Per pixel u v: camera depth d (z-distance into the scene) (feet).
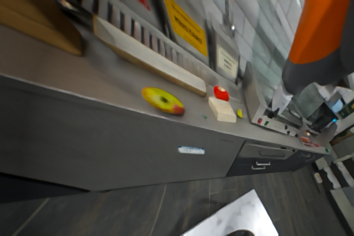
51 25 1.025
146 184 2.601
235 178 4.301
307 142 3.638
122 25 1.482
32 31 1.042
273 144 2.385
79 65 1.092
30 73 0.954
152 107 1.186
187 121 1.314
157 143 1.541
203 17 1.634
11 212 2.287
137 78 1.264
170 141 1.550
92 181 2.057
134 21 1.585
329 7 0.646
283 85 1.179
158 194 2.898
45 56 1.032
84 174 1.862
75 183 2.018
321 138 4.380
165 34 1.821
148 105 1.177
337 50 0.762
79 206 2.459
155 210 2.766
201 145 1.776
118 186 2.389
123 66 1.257
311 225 5.858
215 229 1.264
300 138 3.403
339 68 0.852
